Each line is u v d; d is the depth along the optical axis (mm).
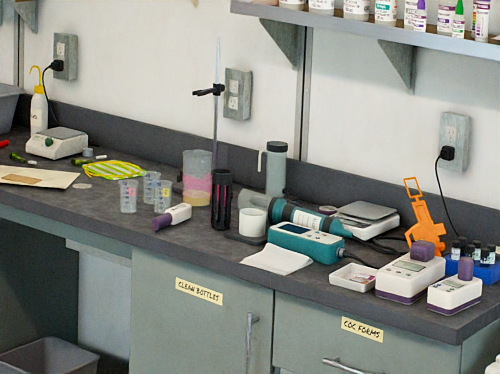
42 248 4458
